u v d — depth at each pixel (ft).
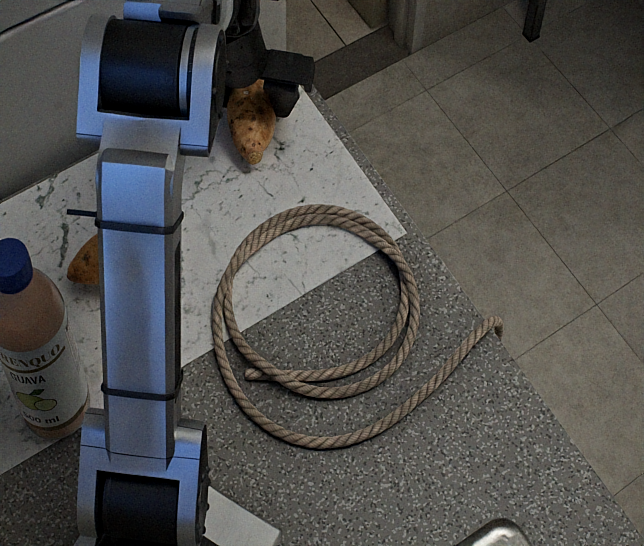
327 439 3.274
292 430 3.322
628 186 7.663
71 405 3.179
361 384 3.370
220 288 3.504
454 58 8.258
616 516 3.195
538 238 7.420
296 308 3.544
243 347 3.411
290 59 3.573
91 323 3.497
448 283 3.604
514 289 7.206
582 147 7.837
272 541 3.085
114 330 2.452
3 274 2.733
